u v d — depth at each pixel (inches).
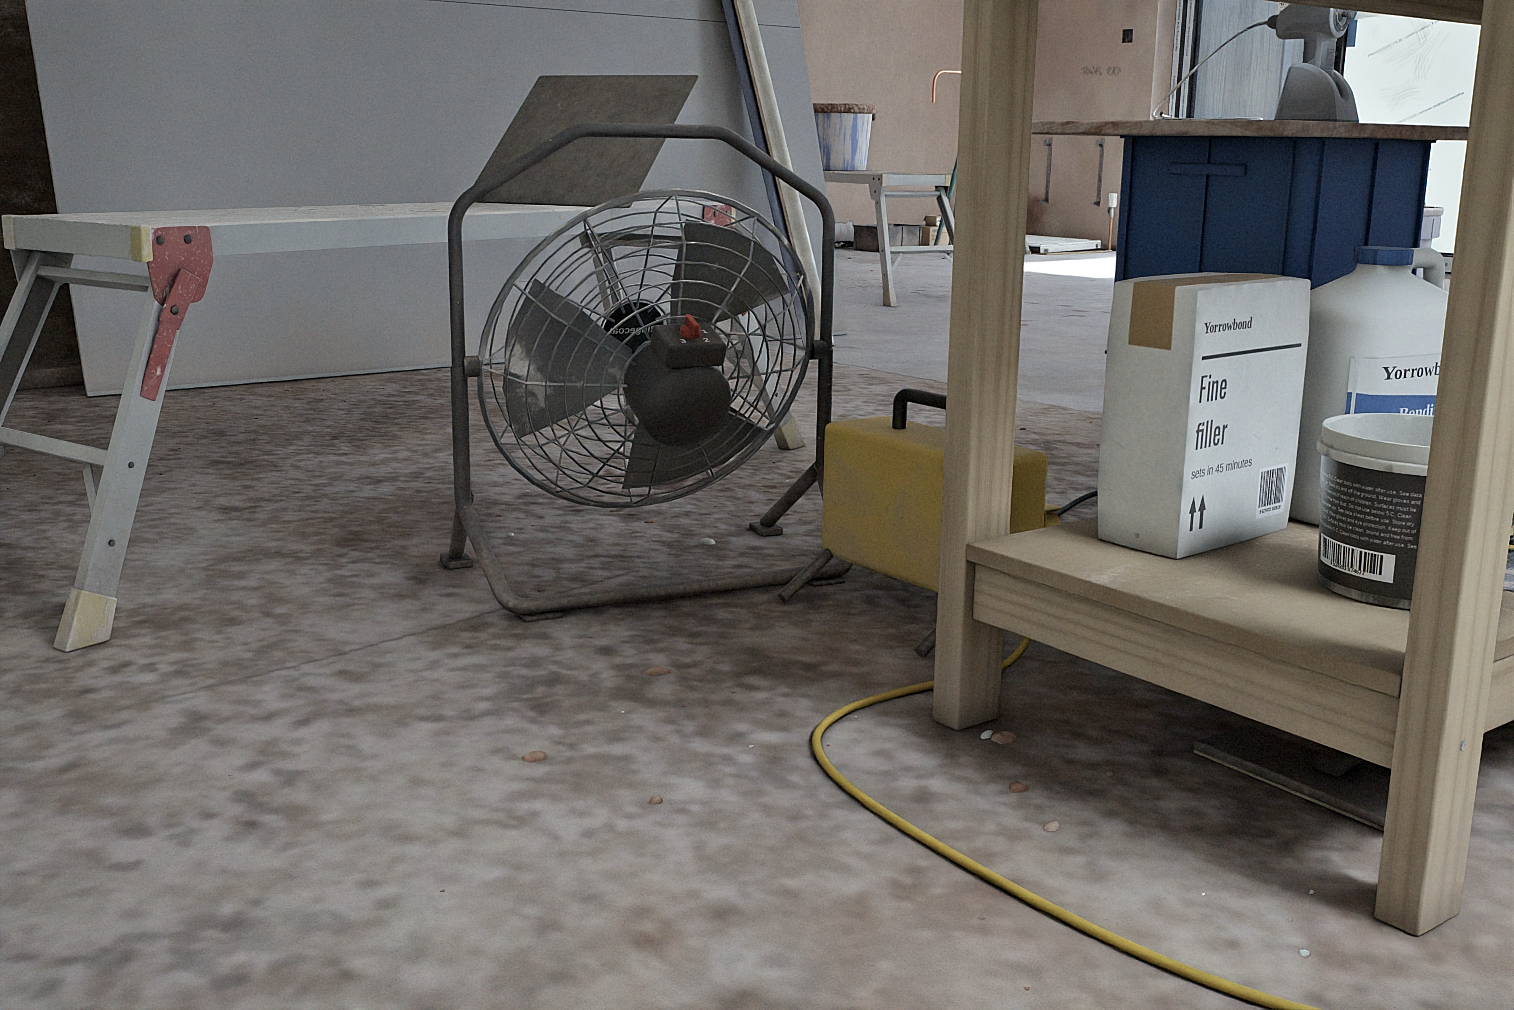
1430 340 60.23
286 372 142.57
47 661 66.22
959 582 58.65
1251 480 58.43
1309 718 47.26
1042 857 49.43
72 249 73.35
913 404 135.39
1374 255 60.78
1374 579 50.64
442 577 79.82
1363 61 295.43
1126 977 42.36
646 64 169.90
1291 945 44.20
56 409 126.27
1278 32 81.03
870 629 72.39
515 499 97.34
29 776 54.39
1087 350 173.36
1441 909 45.26
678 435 74.86
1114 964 43.02
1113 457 57.69
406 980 41.63
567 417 75.52
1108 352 57.18
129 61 136.56
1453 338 41.48
